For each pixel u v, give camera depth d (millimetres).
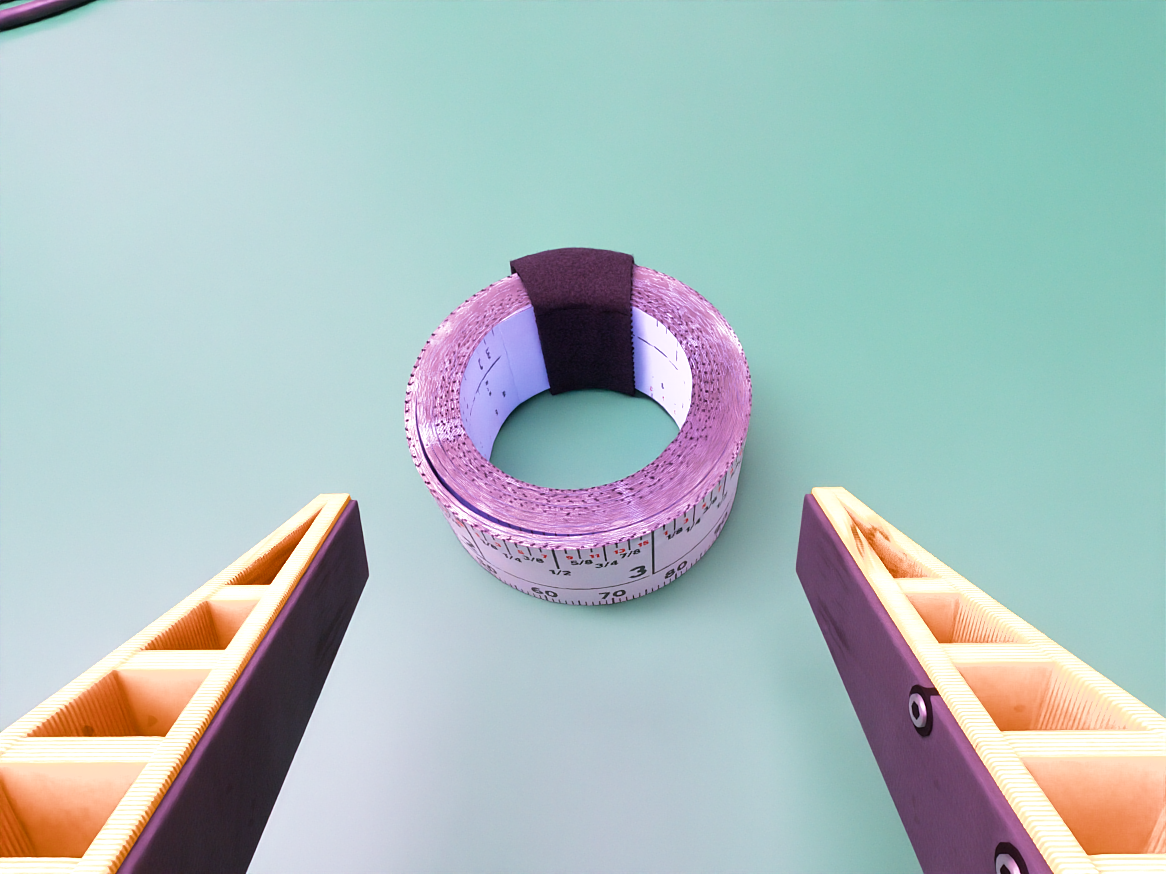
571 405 170
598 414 168
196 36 279
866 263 185
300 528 91
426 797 128
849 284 181
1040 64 221
